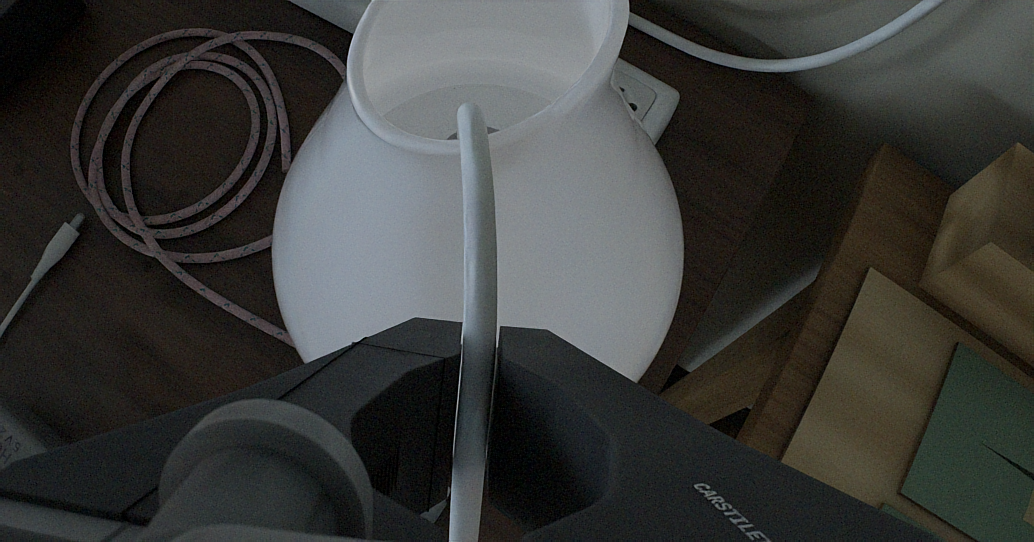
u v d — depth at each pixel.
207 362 0.343
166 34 0.398
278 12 0.412
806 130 0.474
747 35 0.432
